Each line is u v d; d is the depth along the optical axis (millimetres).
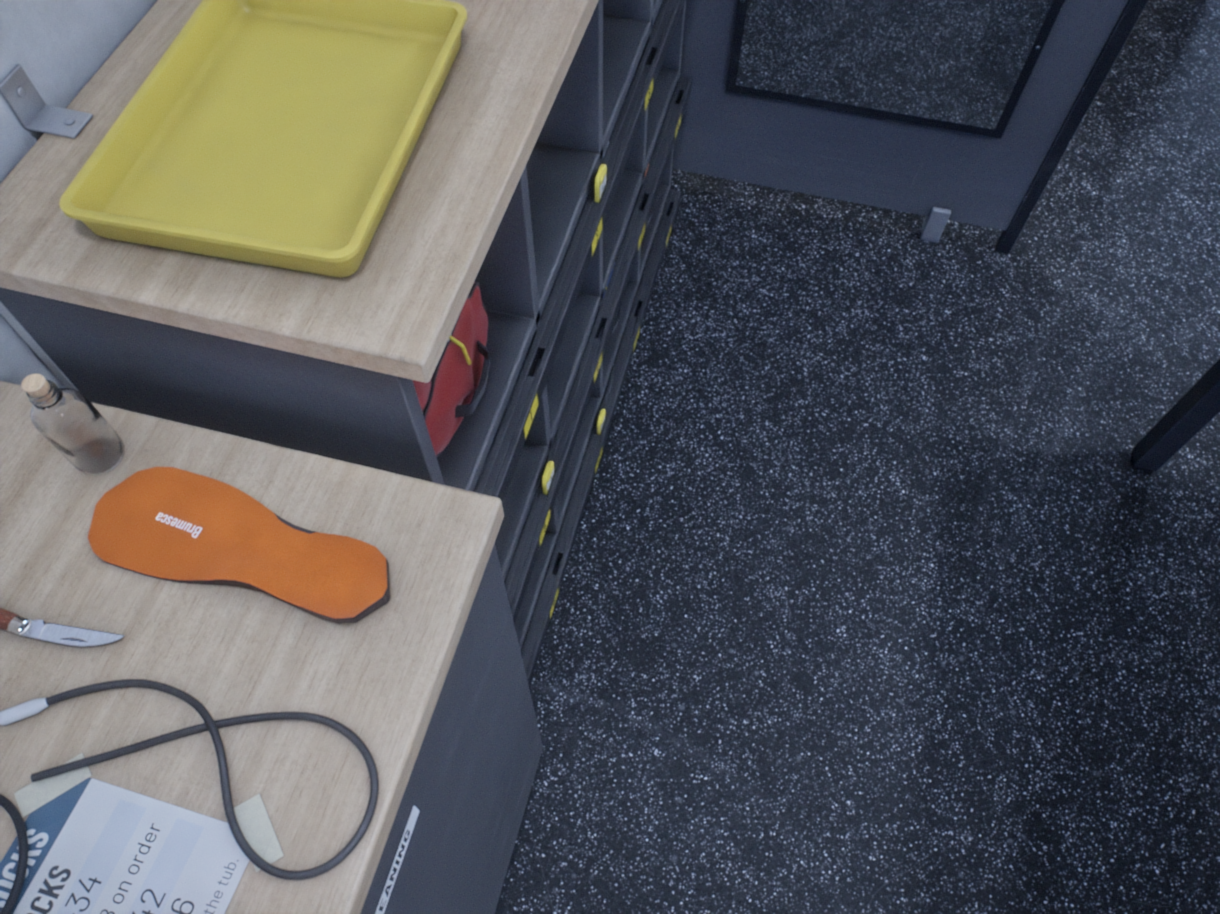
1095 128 2287
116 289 680
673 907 1379
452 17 811
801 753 1497
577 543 1686
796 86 1834
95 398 859
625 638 1594
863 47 1730
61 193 730
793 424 1826
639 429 1816
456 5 805
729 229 2098
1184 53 2441
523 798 1305
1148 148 2251
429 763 719
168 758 611
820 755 1496
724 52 1829
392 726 623
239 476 721
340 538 682
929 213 2034
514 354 1041
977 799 1464
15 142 762
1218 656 1591
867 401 1857
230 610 664
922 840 1432
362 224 669
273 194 727
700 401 1852
